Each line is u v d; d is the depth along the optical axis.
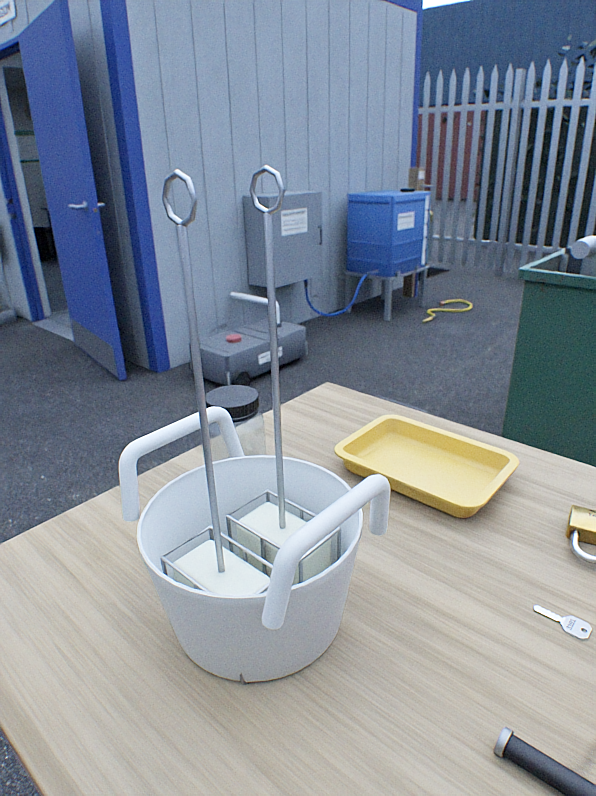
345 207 4.319
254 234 3.517
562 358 1.923
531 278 1.883
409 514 0.584
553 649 0.415
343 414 0.812
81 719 0.370
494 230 5.660
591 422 1.927
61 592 0.486
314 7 3.484
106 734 0.360
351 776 0.332
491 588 0.479
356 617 0.454
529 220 5.379
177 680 0.400
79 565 0.519
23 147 7.036
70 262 3.392
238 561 0.416
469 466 0.662
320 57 3.655
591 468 0.656
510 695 0.380
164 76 2.820
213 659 0.385
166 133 2.933
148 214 2.987
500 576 0.493
